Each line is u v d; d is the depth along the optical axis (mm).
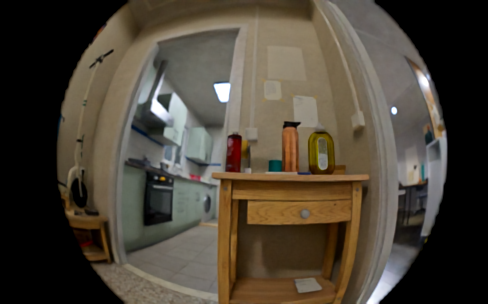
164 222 1827
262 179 599
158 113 1910
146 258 1178
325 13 858
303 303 497
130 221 1247
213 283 1021
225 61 2395
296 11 1284
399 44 1213
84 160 970
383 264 421
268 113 1021
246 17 1272
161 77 2203
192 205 2871
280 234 862
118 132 1059
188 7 1322
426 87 1217
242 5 1328
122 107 1123
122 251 905
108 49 983
